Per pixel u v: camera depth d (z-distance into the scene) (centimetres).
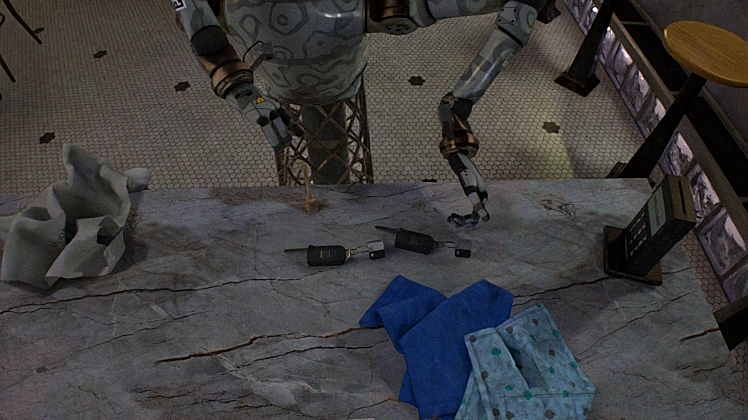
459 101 71.3
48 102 216.0
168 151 192.8
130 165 187.6
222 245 69.4
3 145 196.4
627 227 68.1
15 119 208.1
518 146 195.5
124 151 193.0
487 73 69.3
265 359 58.3
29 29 241.2
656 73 190.3
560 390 52.7
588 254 68.7
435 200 75.3
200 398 54.9
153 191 76.2
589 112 210.9
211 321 61.5
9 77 225.2
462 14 72.2
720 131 167.3
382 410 54.4
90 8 278.2
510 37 66.6
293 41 74.7
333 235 70.8
